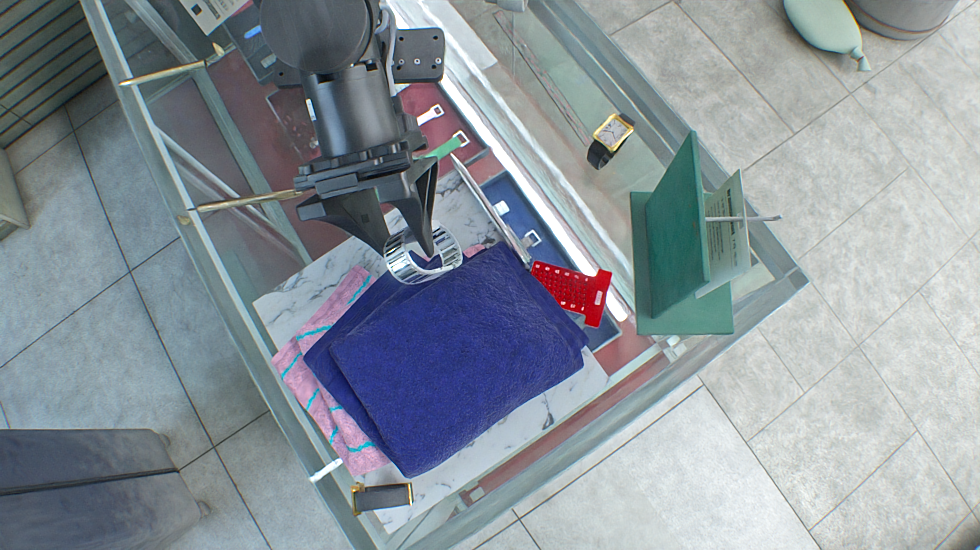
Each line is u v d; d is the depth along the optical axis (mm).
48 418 1494
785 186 1632
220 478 1451
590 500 1425
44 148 1725
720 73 1732
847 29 1681
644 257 578
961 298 1533
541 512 1420
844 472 1421
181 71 651
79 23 1556
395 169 359
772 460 1437
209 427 1487
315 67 295
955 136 1669
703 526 1399
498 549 1398
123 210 1657
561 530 1408
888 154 1655
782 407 1472
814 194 1624
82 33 1589
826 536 1380
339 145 372
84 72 1716
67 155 1714
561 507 1422
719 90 1716
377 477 535
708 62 1743
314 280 585
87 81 1745
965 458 1414
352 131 369
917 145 1662
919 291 1543
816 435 1449
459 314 516
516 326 523
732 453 1445
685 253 445
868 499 1399
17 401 1507
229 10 669
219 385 1516
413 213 408
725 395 1484
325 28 290
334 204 383
